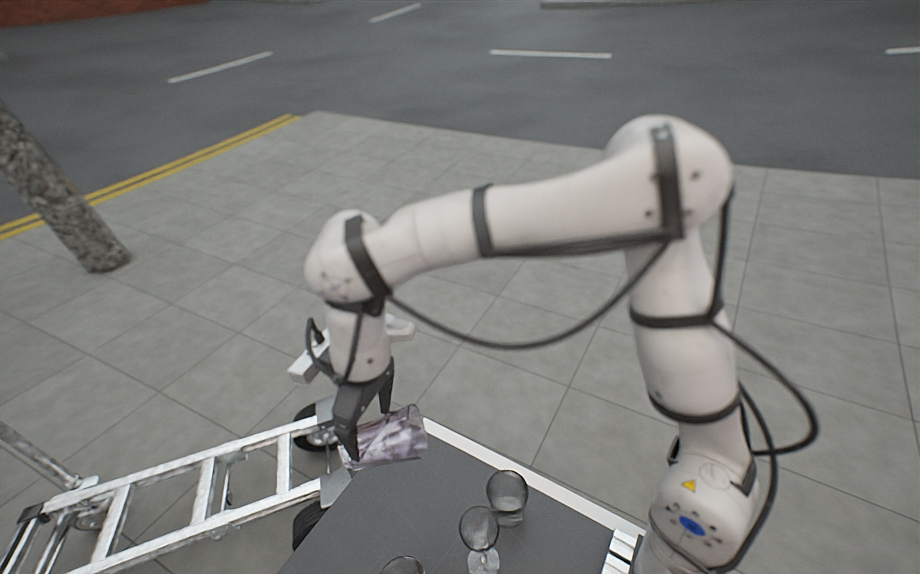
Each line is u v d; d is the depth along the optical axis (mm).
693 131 356
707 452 579
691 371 456
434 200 438
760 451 553
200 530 1480
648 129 372
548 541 863
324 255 434
